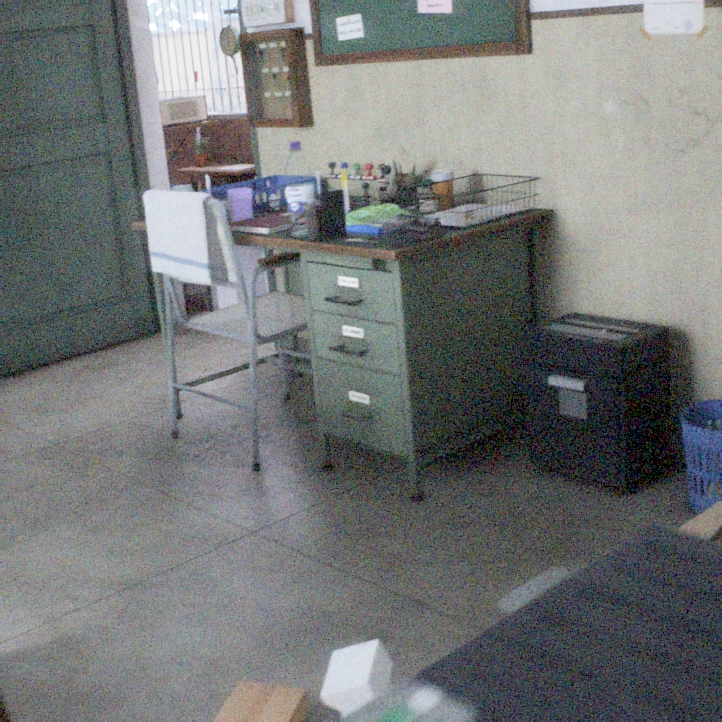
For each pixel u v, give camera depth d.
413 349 3.156
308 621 2.618
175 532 3.171
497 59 3.432
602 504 3.098
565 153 3.337
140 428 4.083
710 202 3.016
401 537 3.015
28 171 4.841
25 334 4.947
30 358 4.982
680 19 2.930
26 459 3.864
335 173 4.135
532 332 3.213
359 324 3.218
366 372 3.251
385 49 3.754
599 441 3.128
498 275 3.364
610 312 3.369
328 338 3.341
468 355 3.324
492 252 3.329
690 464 2.936
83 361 5.063
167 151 8.972
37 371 4.969
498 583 2.715
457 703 0.646
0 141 4.719
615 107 3.161
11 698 2.385
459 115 3.609
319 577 2.831
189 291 5.770
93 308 5.173
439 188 3.518
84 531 3.228
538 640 0.706
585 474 3.203
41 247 4.939
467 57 3.519
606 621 0.720
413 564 2.855
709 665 0.657
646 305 3.264
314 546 3.008
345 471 3.509
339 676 2.149
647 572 0.778
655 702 0.626
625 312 3.328
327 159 4.147
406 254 3.004
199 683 2.393
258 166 4.469
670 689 0.638
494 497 3.214
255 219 3.593
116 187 5.141
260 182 4.487
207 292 5.645
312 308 3.368
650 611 0.723
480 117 3.546
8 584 2.929
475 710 0.643
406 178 3.723
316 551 2.978
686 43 2.938
